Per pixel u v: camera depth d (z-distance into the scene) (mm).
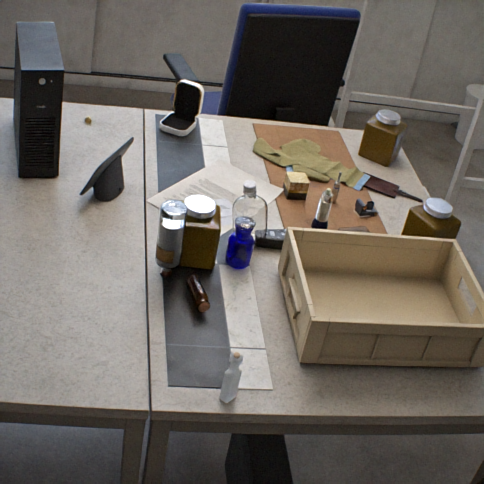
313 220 1927
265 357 1542
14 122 2043
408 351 1560
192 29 3977
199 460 2245
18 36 1890
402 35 4086
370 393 1509
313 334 1491
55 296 1585
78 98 3927
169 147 2142
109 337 1517
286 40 2501
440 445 2434
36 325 1508
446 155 4090
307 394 1481
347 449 2366
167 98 4079
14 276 1613
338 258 1763
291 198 2020
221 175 2065
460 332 1535
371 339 1528
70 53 3950
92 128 2164
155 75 4105
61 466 2140
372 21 4023
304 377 1517
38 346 1464
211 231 1676
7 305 1539
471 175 3957
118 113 2258
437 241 1766
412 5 3989
